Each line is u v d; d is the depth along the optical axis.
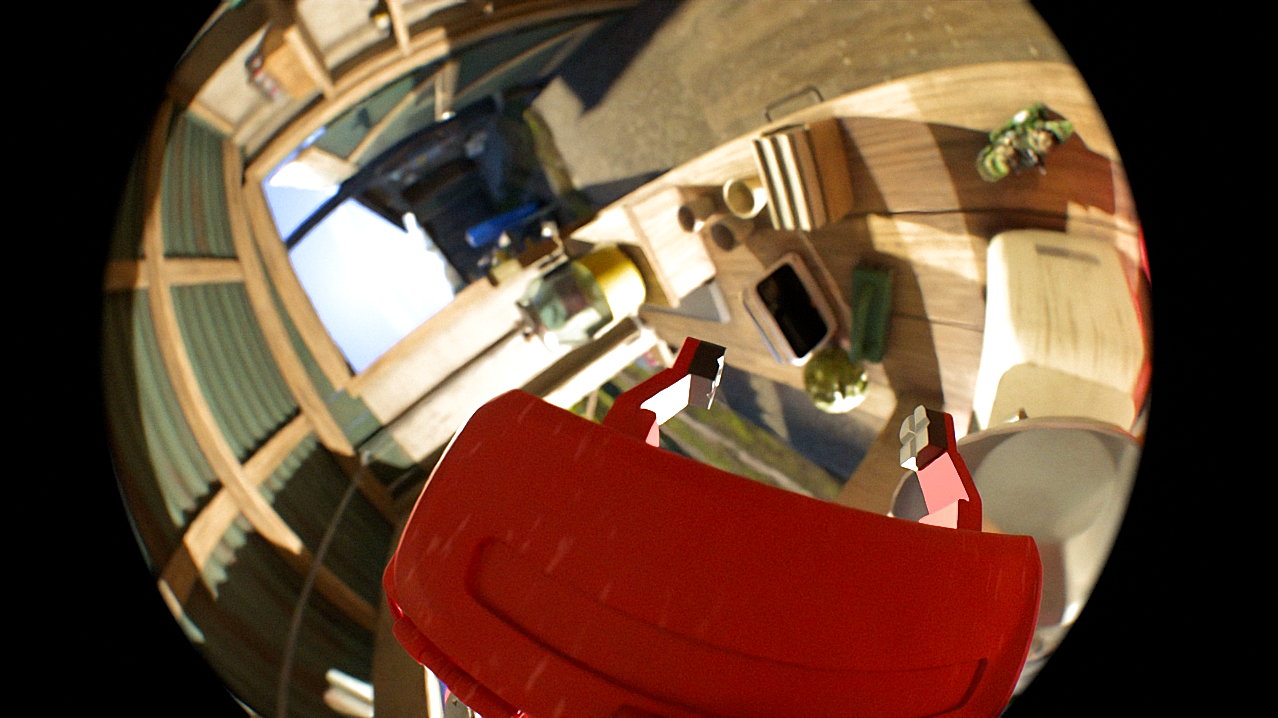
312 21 0.317
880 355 0.410
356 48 0.615
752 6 0.733
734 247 0.549
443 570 0.054
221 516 0.235
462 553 0.058
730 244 0.563
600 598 0.051
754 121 1.182
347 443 0.945
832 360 0.492
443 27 0.713
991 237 0.177
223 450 0.311
